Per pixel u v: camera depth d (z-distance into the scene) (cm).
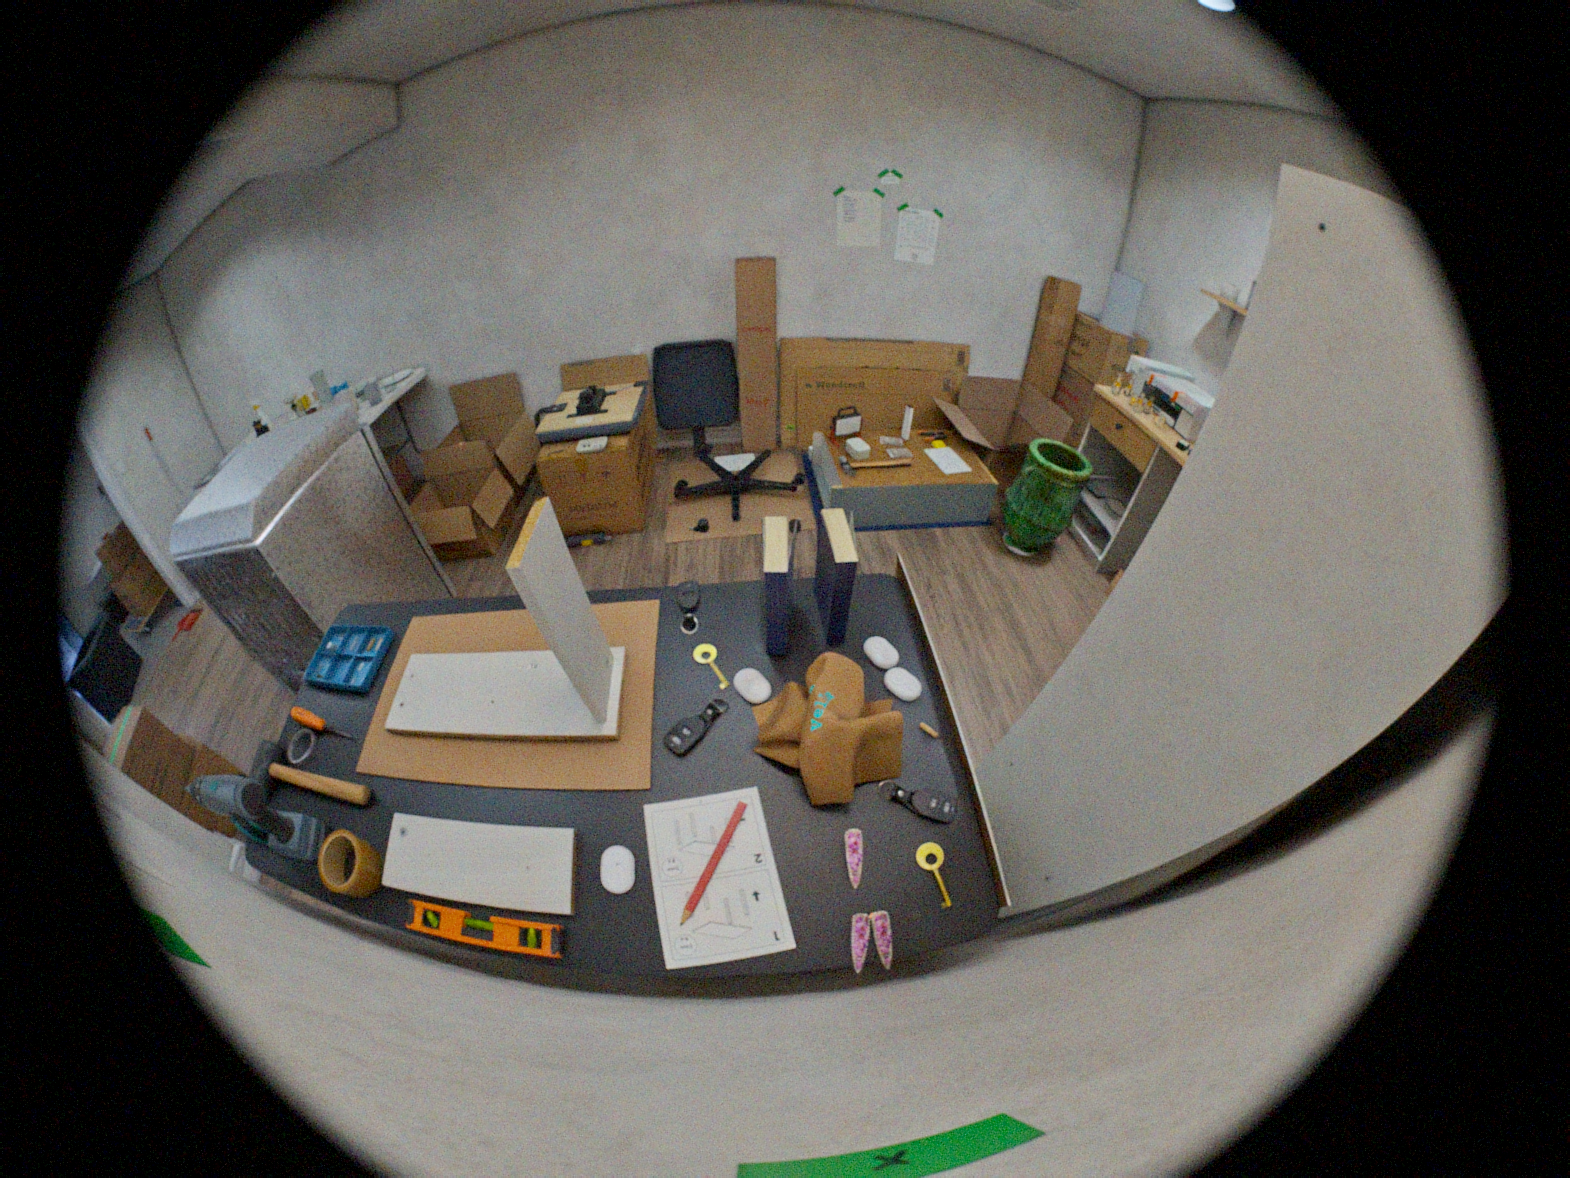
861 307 213.1
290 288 137.7
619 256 182.2
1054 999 15.6
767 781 57.1
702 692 66.6
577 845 49.5
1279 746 20.1
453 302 179.3
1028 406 235.1
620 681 65.0
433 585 155.7
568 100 122.2
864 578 83.1
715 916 44.5
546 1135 5.4
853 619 76.5
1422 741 11.7
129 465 92.3
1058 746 50.7
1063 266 193.7
